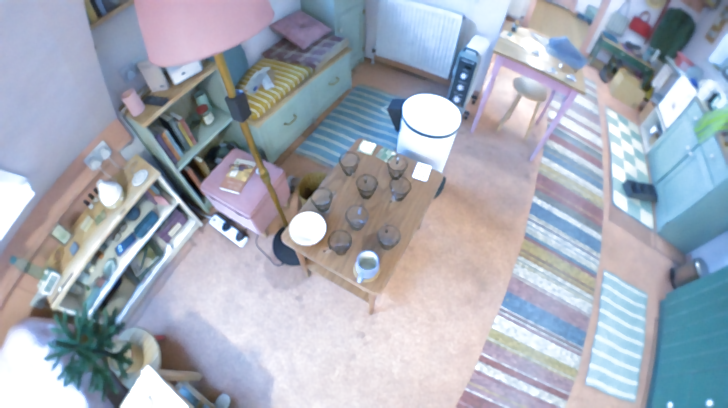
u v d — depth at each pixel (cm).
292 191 185.8
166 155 127.2
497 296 149.6
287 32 179.1
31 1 24.6
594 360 123.6
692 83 149.2
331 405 122.4
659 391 95.8
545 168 197.2
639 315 133.8
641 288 144.3
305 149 202.8
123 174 124.1
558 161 201.5
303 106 192.7
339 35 207.2
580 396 114.9
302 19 186.4
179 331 138.0
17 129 46.2
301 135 211.6
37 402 54.1
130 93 104.2
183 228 164.1
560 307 143.2
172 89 117.8
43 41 35.5
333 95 221.0
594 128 227.1
